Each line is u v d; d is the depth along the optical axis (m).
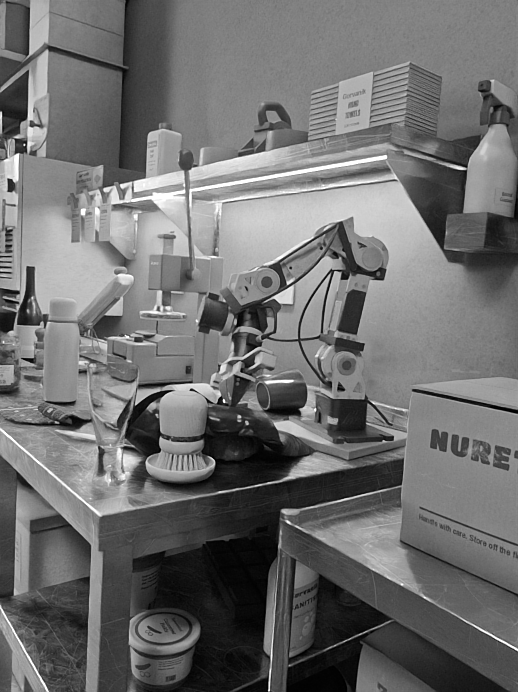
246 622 1.116
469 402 0.677
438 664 0.742
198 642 1.045
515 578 0.634
